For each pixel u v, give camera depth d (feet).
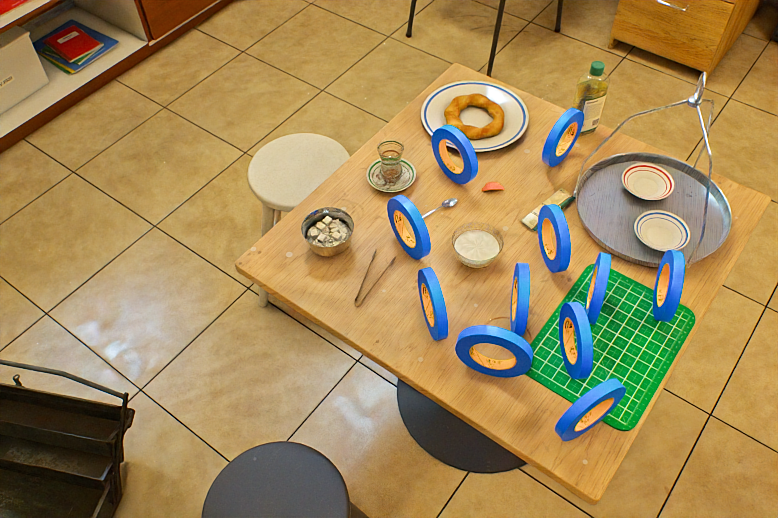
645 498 5.920
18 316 7.219
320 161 6.412
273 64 9.702
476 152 5.151
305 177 6.292
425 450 6.218
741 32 9.844
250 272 4.523
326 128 8.868
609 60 9.572
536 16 10.259
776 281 7.254
